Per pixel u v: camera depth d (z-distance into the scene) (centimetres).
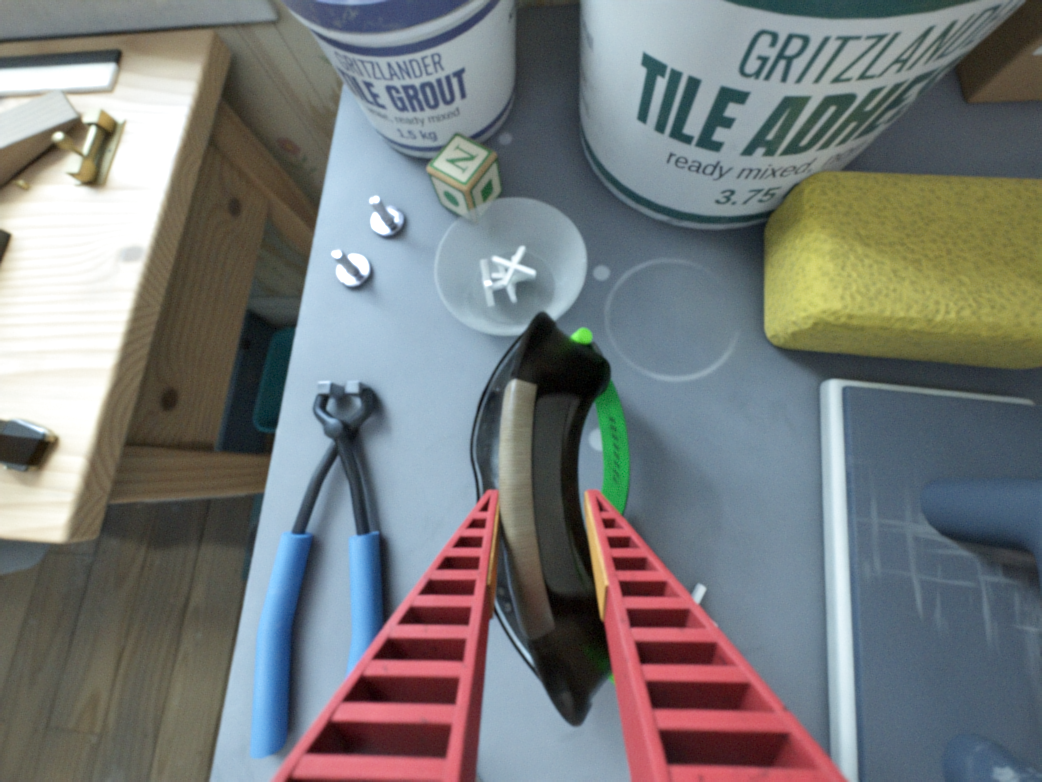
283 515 23.3
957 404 19.7
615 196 26.2
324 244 27.5
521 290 25.2
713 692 8.5
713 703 8.7
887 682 17.3
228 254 40.5
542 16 30.5
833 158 19.4
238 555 100.3
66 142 28.9
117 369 27.0
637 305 24.3
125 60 33.8
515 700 20.0
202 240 37.5
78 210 30.3
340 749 8.3
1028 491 14.9
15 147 30.2
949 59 14.9
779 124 16.7
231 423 95.0
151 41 34.0
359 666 8.8
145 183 30.3
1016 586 17.7
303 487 23.6
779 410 22.0
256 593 22.4
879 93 15.4
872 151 25.2
